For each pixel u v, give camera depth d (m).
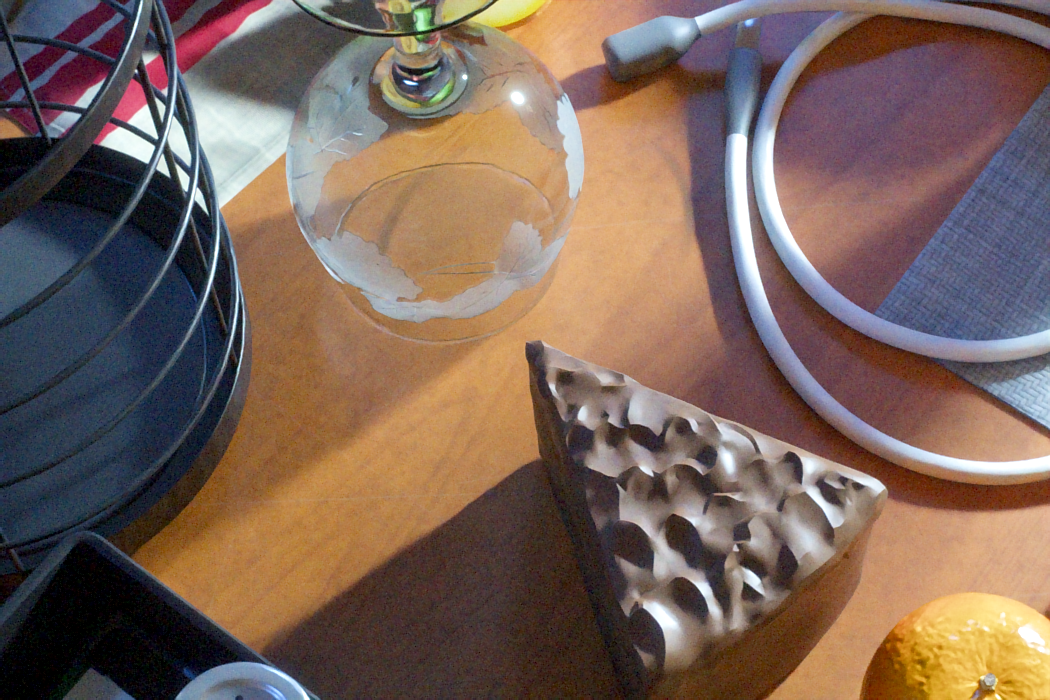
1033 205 0.691
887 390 0.660
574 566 0.634
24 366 0.670
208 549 0.641
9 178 0.709
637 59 0.713
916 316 0.671
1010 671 0.560
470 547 0.638
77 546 0.590
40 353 0.672
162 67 0.736
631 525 0.564
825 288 0.671
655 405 0.585
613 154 0.709
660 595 0.556
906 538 0.634
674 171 0.704
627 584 0.559
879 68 0.723
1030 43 0.727
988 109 0.713
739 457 0.576
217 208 0.616
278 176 0.711
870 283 0.680
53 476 0.649
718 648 0.552
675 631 0.552
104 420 0.659
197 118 0.723
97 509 0.606
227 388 0.664
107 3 0.614
